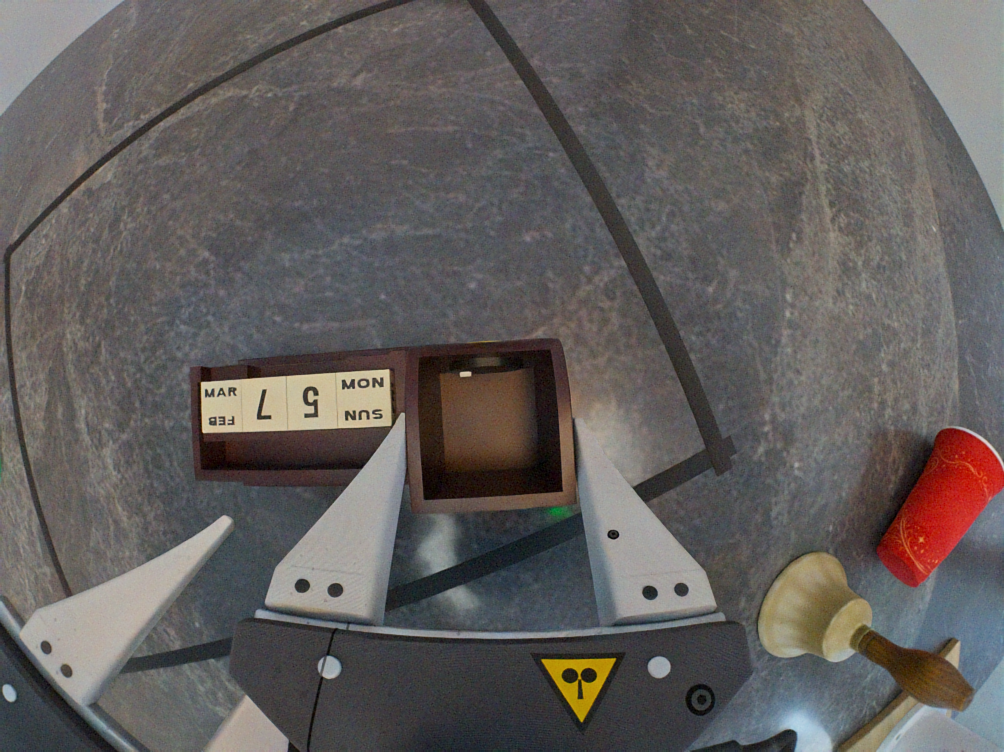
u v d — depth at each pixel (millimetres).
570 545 244
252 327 248
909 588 246
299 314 250
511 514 244
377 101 262
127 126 258
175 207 253
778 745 76
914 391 258
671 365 253
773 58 279
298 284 251
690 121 268
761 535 247
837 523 249
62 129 258
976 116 248
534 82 266
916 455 254
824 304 260
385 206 256
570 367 252
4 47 180
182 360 245
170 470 239
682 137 267
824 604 206
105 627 82
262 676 79
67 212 251
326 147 259
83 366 242
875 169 274
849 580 245
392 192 257
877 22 299
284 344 248
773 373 255
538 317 253
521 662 90
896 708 224
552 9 274
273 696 76
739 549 246
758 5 286
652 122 267
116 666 81
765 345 256
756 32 281
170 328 246
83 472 235
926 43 257
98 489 235
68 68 265
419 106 263
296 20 269
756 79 275
